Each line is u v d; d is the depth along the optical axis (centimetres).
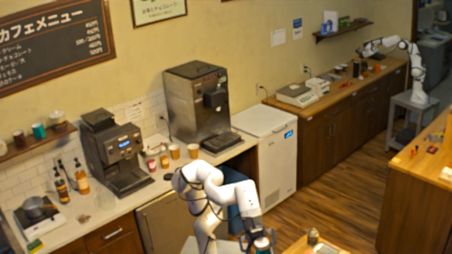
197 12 312.1
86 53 257.0
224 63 349.3
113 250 251.6
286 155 367.5
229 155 298.2
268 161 351.4
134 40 282.1
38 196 241.2
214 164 290.2
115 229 247.9
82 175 255.7
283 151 362.3
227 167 354.5
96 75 270.1
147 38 289.0
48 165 263.0
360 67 468.6
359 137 450.1
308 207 379.5
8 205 248.2
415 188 262.5
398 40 403.1
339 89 409.8
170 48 306.0
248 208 144.5
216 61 342.3
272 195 372.2
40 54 234.3
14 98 232.9
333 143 411.3
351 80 431.2
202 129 300.2
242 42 356.0
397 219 283.5
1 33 211.2
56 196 262.2
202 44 326.1
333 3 432.3
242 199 145.4
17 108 236.4
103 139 244.8
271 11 368.8
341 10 447.1
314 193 398.3
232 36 345.7
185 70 296.3
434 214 256.5
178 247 291.9
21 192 253.2
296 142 372.3
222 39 339.0
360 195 388.6
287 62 407.6
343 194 392.7
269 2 363.2
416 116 533.7
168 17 292.7
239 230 352.7
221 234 336.5
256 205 145.6
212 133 308.6
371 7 493.0
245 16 348.5
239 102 377.4
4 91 224.4
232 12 336.8
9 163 241.4
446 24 696.0
